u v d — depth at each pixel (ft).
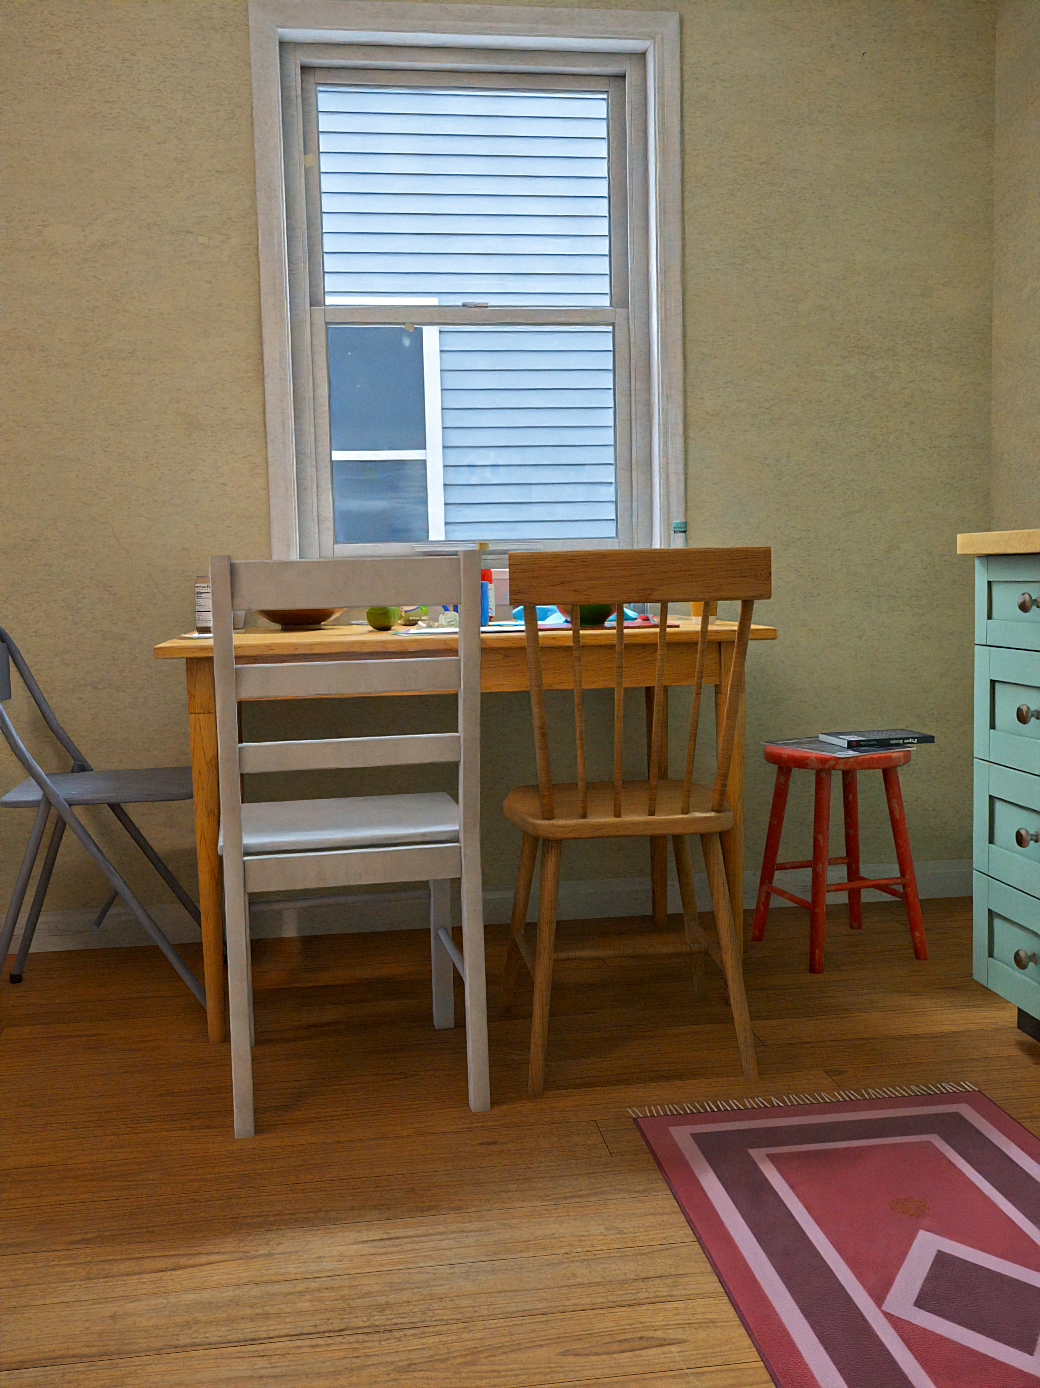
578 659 6.918
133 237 9.835
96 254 9.809
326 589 6.472
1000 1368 4.633
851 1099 7.001
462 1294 5.206
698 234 10.416
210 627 8.592
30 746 10.048
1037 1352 4.722
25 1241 5.712
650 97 10.362
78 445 9.908
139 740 10.156
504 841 10.622
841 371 10.672
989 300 10.793
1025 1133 6.508
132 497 9.994
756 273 10.507
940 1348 4.756
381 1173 6.266
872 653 10.916
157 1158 6.489
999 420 10.750
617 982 9.057
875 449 10.768
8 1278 5.415
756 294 10.522
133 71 9.736
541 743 7.077
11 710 10.006
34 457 9.872
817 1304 5.051
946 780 11.103
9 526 9.889
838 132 10.500
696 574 6.805
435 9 9.944
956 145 10.642
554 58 10.387
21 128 9.664
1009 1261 5.332
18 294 9.758
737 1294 5.132
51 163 9.712
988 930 7.722
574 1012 8.466
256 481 10.110
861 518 10.803
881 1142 6.440
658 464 10.523
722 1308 5.067
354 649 7.782
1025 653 7.184
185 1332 4.995
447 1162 6.365
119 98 9.738
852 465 10.753
